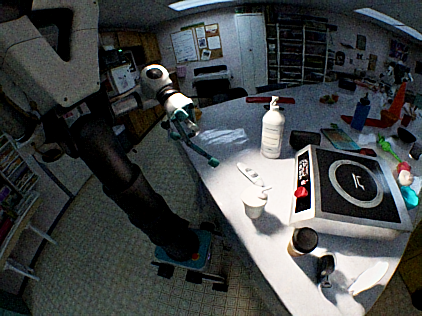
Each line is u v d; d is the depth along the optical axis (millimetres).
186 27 2674
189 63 3367
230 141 797
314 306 221
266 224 431
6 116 110
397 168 412
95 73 208
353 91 1391
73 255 1021
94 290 782
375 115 861
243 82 3501
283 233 398
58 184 1430
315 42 2271
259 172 601
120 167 312
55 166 1396
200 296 788
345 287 227
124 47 2029
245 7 2177
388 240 241
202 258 667
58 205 1406
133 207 368
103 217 1386
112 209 1462
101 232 1240
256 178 534
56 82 140
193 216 1303
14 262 569
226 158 696
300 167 493
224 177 609
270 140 585
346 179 369
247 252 391
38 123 195
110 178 302
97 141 248
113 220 1348
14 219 695
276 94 1329
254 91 3349
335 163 426
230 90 1467
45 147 233
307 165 464
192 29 2717
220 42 2874
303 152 531
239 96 1531
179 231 565
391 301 338
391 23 917
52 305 556
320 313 202
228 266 935
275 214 451
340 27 1878
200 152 386
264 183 554
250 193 422
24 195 900
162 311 707
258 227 429
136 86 2378
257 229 425
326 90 1393
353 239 317
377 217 252
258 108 1093
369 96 1254
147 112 2602
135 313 680
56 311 525
